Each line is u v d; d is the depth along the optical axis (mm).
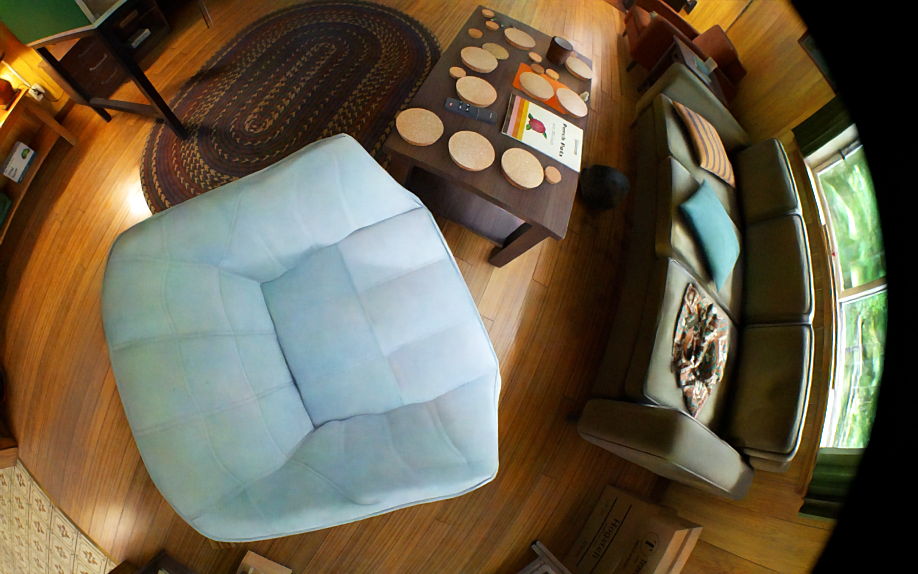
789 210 402
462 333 741
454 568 976
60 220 1284
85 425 1108
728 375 629
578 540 944
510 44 859
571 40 1404
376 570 989
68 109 1420
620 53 1403
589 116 1283
